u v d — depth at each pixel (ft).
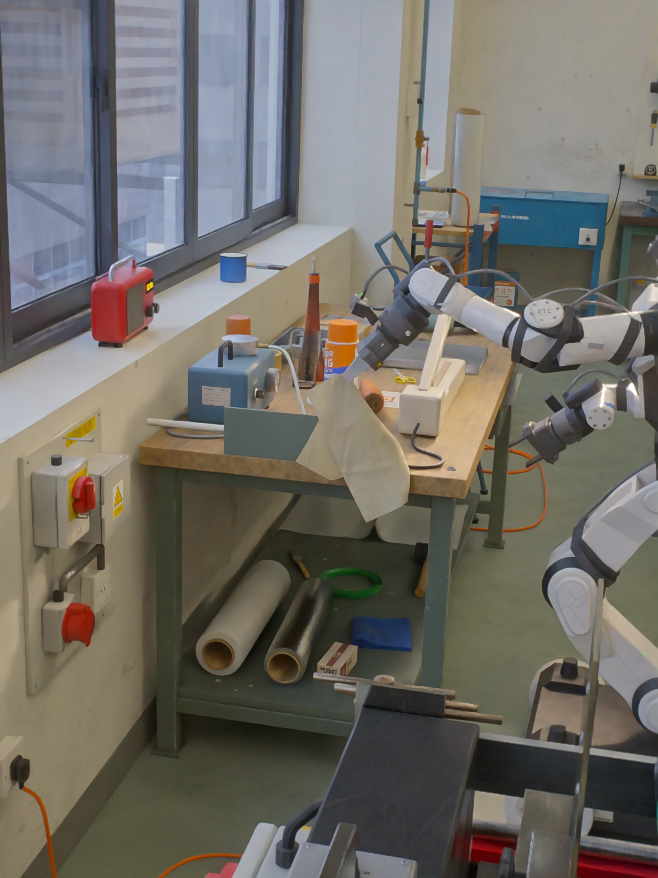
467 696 11.641
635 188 25.609
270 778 10.238
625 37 24.865
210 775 10.250
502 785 4.144
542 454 10.628
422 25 17.531
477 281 18.495
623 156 25.490
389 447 9.108
